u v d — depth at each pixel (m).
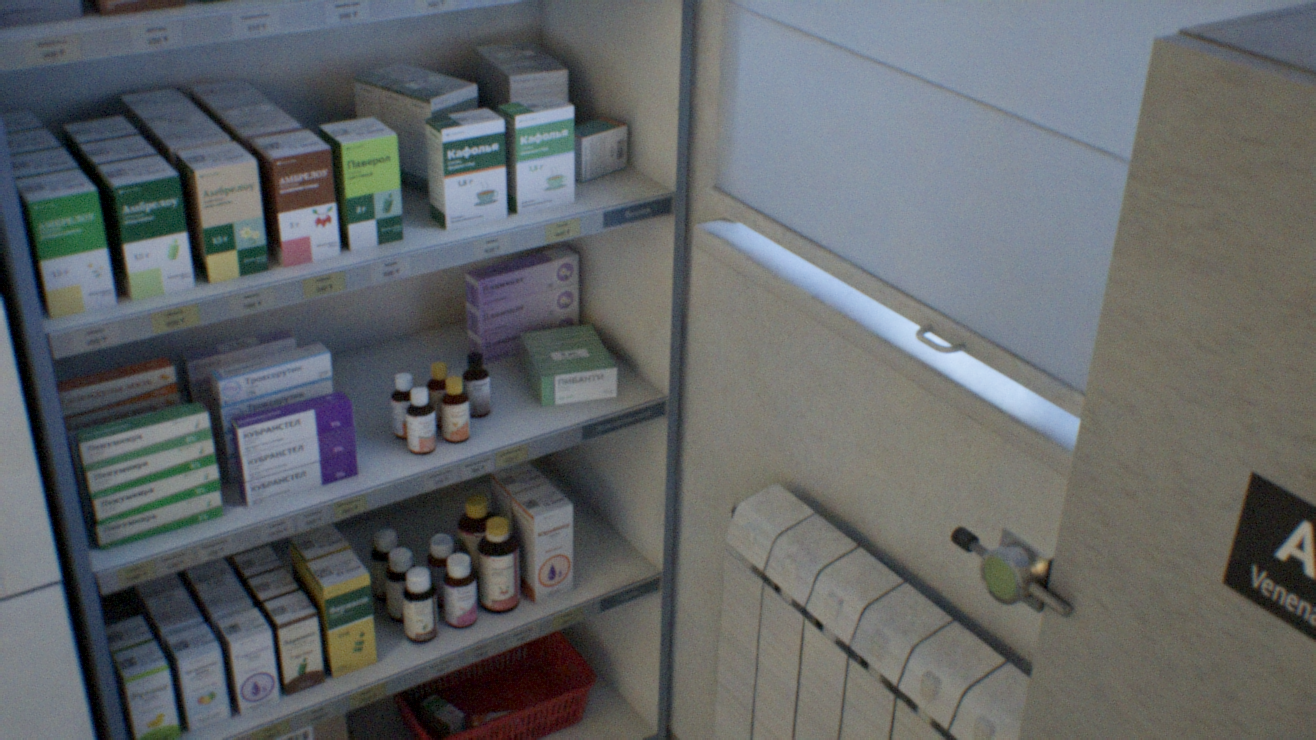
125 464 1.607
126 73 1.740
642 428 2.072
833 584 1.650
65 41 1.349
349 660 1.907
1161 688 0.814
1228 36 0.708
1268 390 0.705
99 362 1.874
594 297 2.095
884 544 1.716
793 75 1.610
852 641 1.621
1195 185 0.711
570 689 2.232
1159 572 0.794
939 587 1.648
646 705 2.289
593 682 2.248
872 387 1.660
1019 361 1.414
